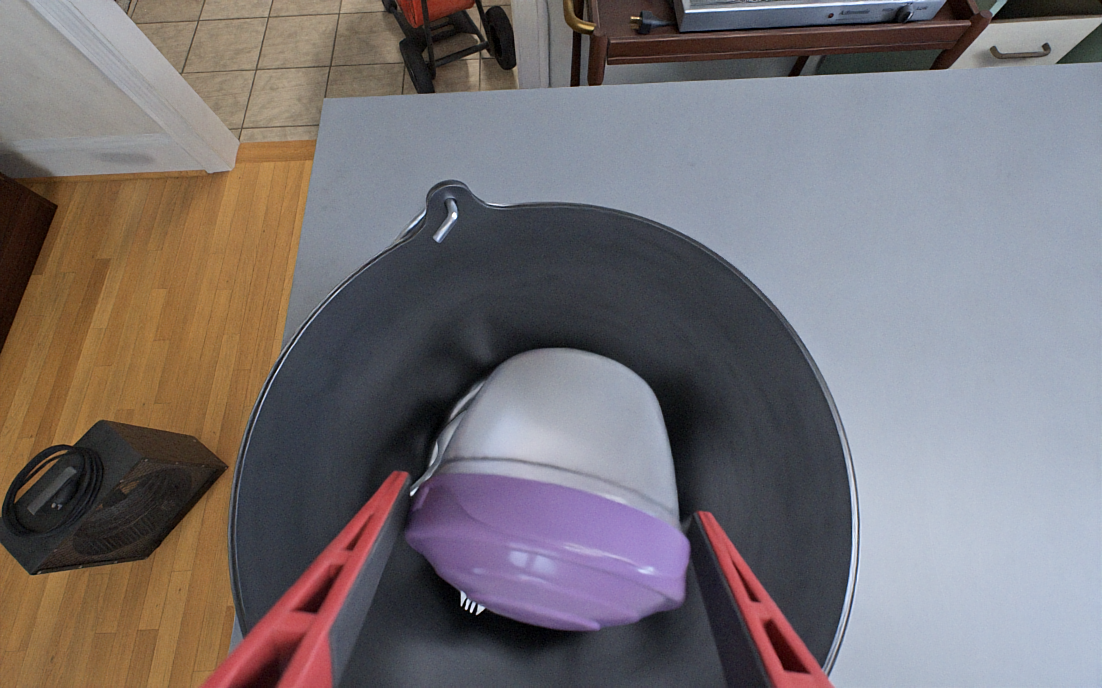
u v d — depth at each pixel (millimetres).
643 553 97
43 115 1429
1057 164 563
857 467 449
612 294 363
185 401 1384
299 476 281
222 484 1298
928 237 533
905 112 596
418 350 375
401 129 608
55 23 1148
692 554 123
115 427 1079
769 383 286
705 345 330
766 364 284
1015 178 558
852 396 472
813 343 493
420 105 621
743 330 292
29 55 1241
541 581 98
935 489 440
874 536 428
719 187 564
